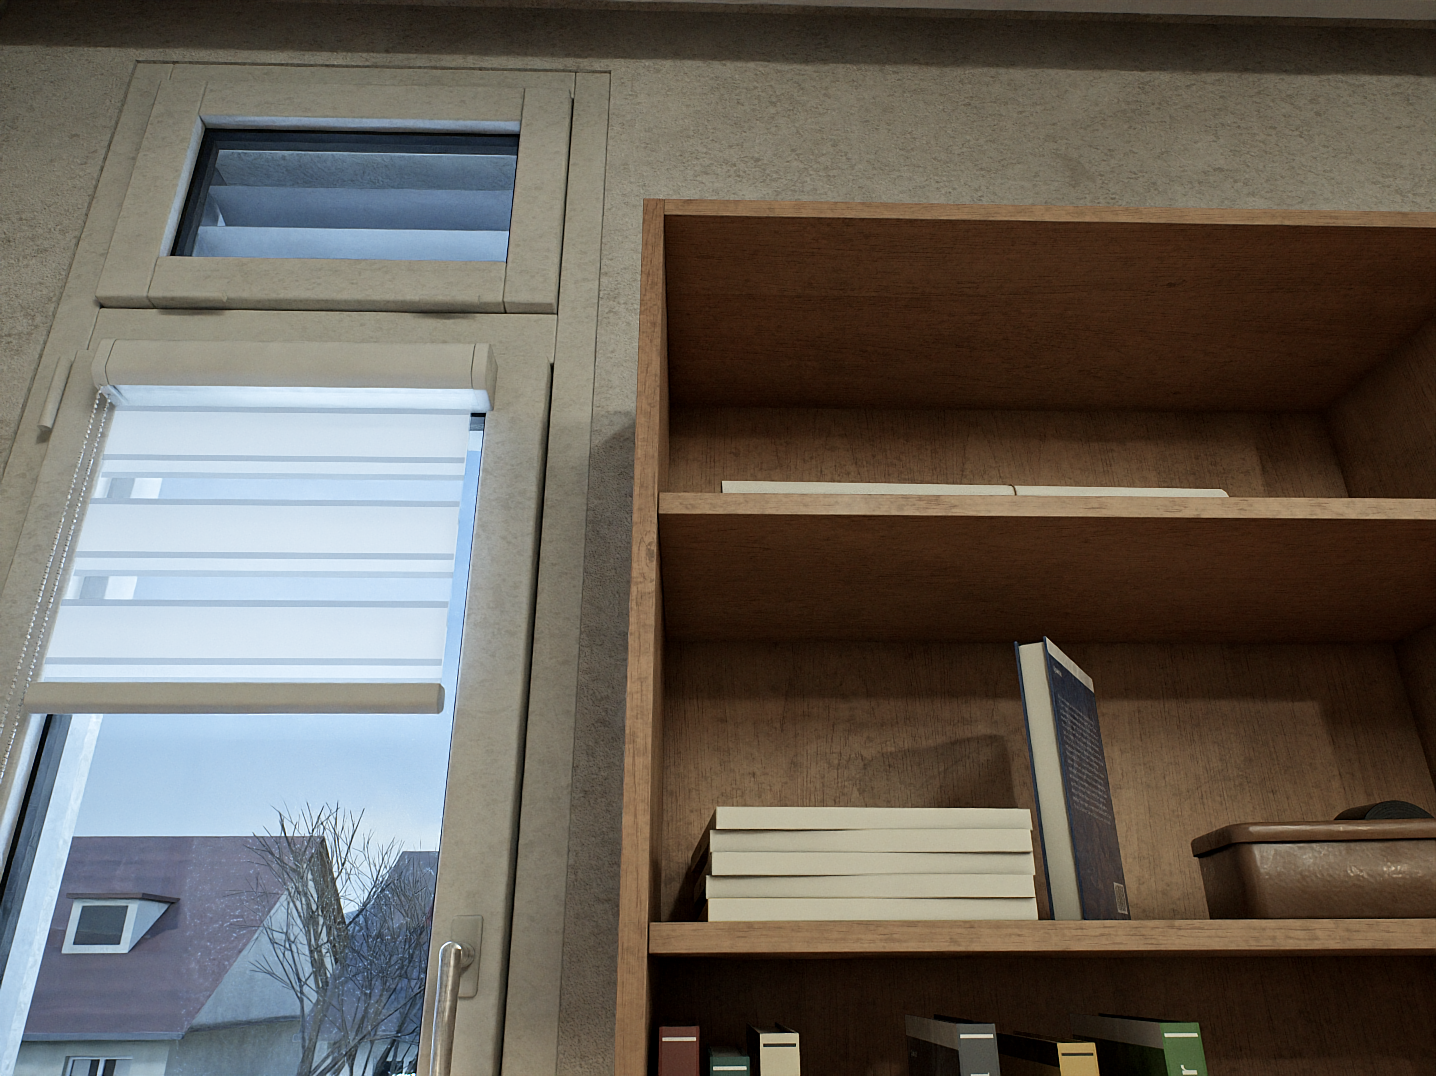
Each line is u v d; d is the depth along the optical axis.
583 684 1.010
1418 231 0.861
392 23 1.388
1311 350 1.025
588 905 0.924
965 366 1.048
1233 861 0.728
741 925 0.613
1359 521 0.746
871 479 1.089
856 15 1.423
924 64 1.387
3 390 1.129
